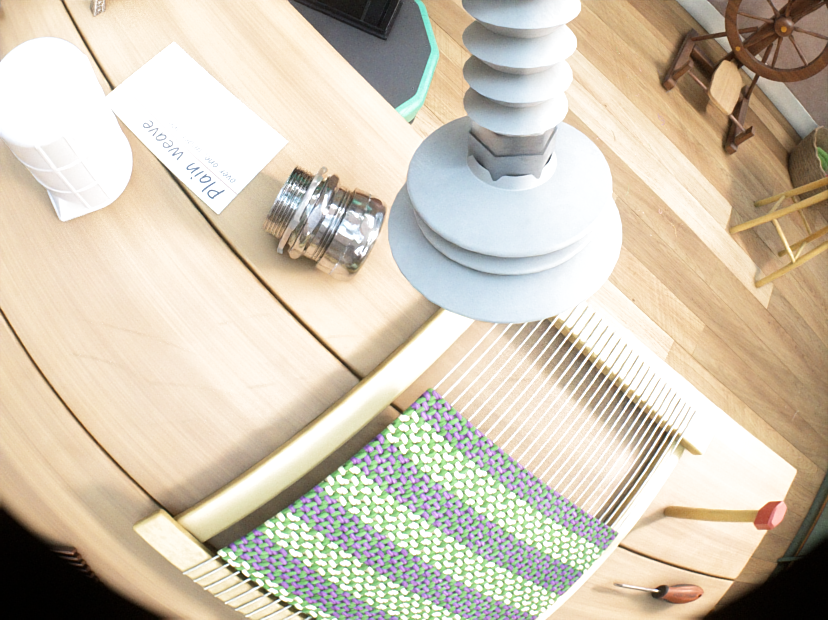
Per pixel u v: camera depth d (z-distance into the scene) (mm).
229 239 286
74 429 170
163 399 210
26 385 170
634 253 1268
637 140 1521
